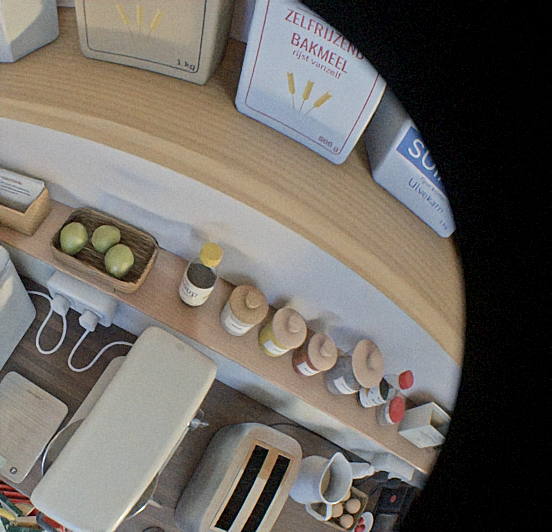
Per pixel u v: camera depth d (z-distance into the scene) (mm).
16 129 595
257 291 561
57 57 223
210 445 683
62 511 395
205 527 484
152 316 647
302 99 141
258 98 162
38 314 856
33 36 213
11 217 689
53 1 194
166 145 175
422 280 132
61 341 815
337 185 159
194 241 622
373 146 155
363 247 142
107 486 404
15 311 724
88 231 716
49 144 593
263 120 175
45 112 198
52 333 836
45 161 649
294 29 102
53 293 739
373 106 107
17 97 200
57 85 202
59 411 749
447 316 121
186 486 671
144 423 429
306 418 650
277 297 605
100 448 422
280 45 117
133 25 169
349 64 96
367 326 481
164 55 184
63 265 691
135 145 188
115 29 178
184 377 445
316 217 151
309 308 565
